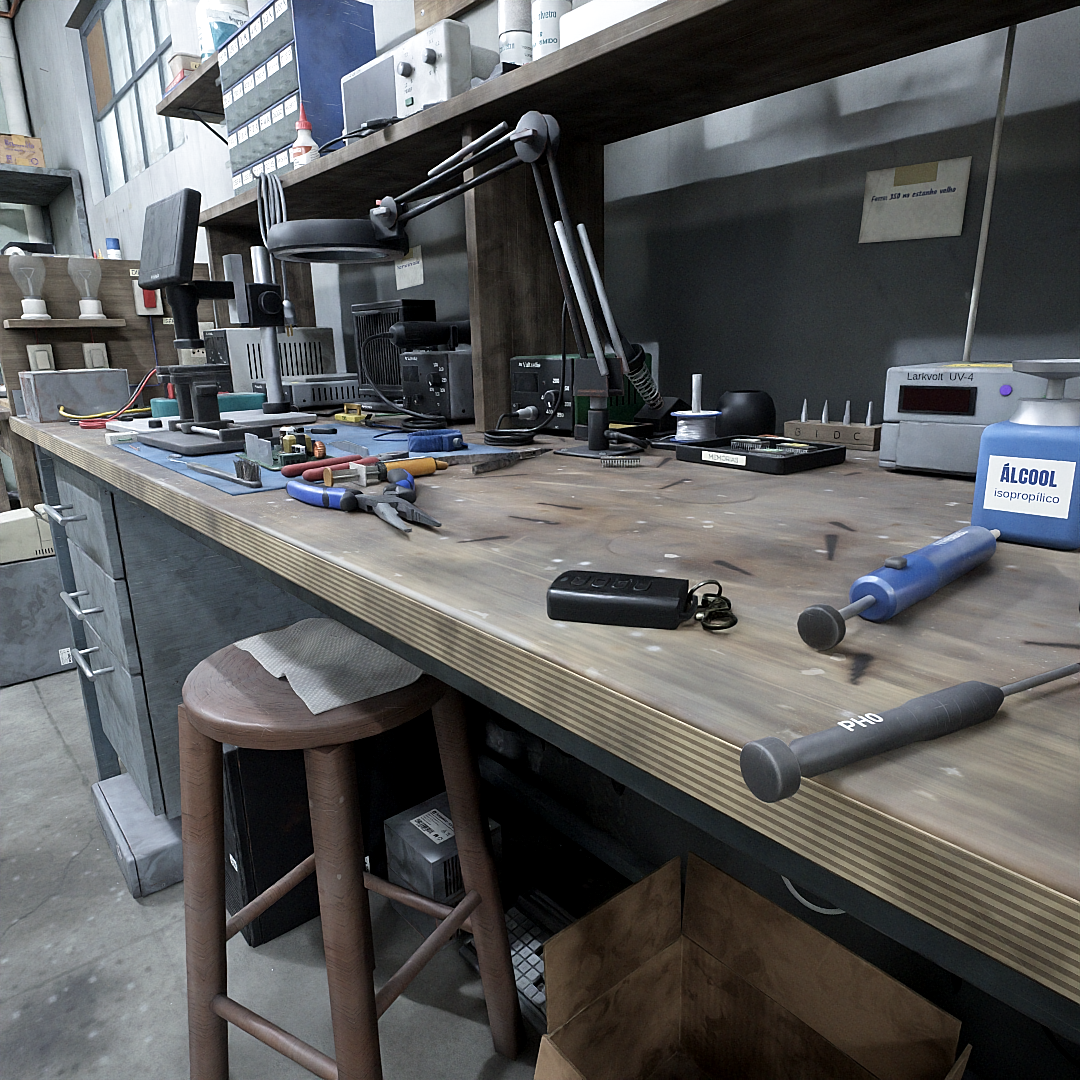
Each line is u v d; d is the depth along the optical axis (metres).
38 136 4.114
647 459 0.750
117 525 1.221
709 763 0.236
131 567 1.238
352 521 0.519
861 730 0.210
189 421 0.990
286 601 1.423
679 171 1.037
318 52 1.360
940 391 0.600
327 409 1.447
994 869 0.175
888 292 0.855
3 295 1.434
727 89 0.828
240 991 1.173
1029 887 0.169
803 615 0.286
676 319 1.086
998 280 0.770
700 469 0.686
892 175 0.825
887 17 0.649
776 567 0.392
